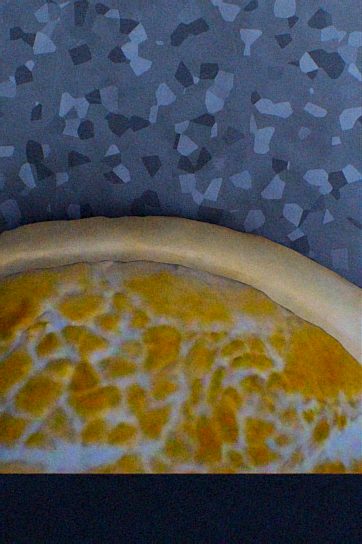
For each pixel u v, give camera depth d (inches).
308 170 5.92
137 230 5.58
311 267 5.67
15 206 6.09
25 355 5.10
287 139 5.89
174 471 4.81
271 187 5.95
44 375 5.04
